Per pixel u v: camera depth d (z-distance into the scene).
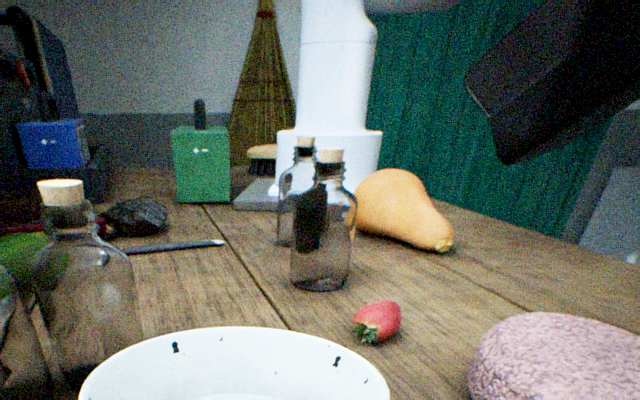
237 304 0.319
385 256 0.414
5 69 0.582
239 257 0.419
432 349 0.260
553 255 0.414
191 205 0.616
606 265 0.389
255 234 0.483
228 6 1.312
